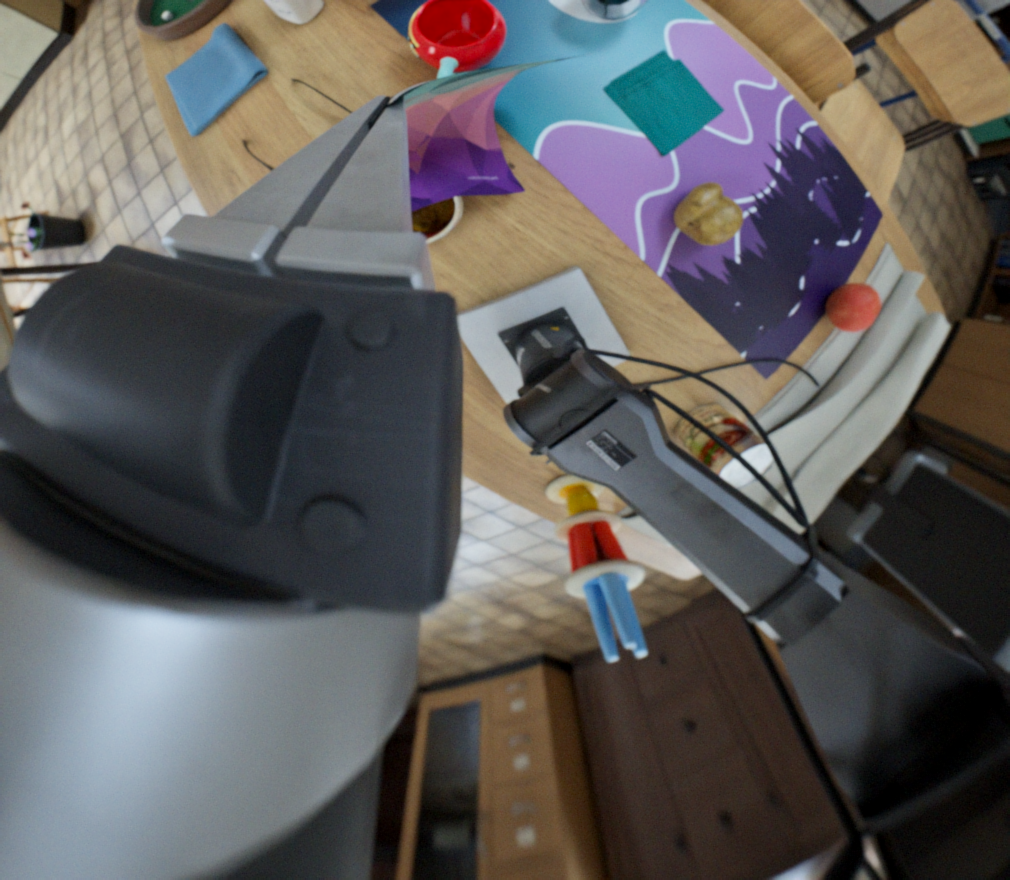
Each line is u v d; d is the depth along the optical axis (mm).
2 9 863
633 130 381
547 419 153
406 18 444
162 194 1105
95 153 1180
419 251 56
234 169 384
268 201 73
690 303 308
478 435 263
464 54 335
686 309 307
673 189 355
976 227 760
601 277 328
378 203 75
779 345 270
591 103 394
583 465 117
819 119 373
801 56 412
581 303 306
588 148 376
